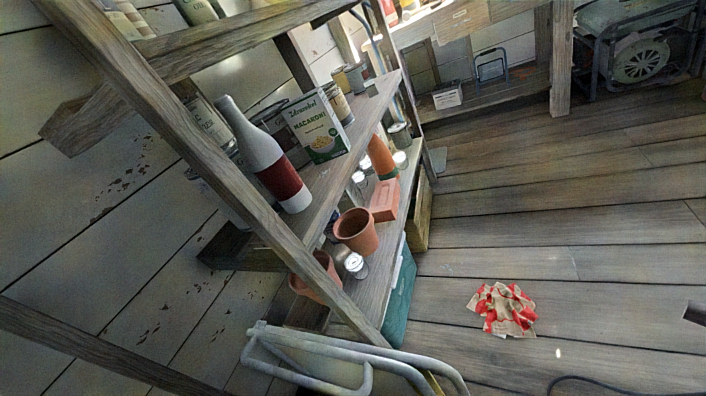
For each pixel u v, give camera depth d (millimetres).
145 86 305
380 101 977
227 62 913
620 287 838
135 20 499
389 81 1145
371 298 803
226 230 697
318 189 644
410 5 1638
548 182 1284
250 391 840
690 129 1159
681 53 1274
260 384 874
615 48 1377
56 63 542
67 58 558
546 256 1017
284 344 594
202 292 748
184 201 734
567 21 1314
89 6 268
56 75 540
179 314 689
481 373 828
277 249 476
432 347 949
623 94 1529
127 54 293
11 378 446
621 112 1426
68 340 454
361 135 795
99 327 552
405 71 2187
